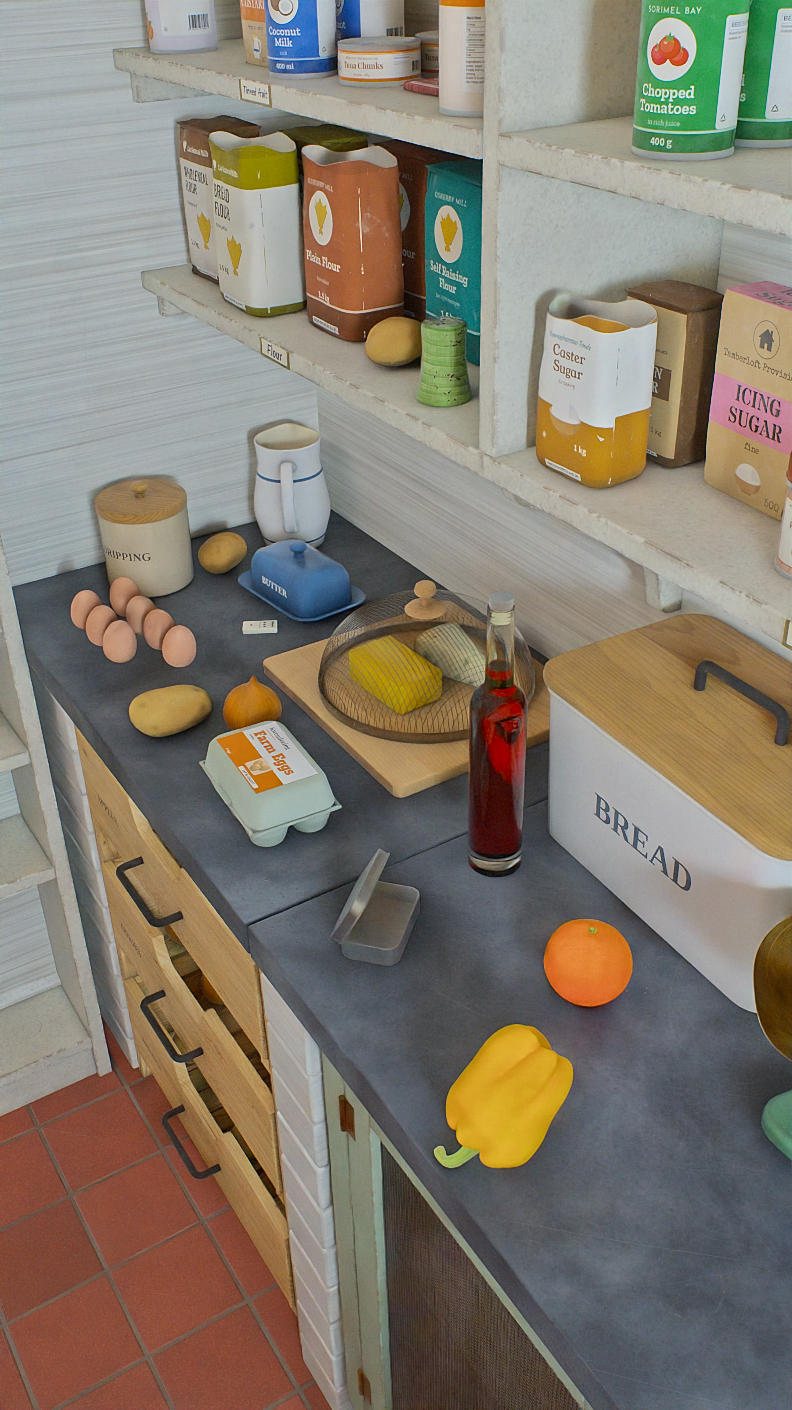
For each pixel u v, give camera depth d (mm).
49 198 1690
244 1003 1503
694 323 1089
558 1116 1071
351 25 1370
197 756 1526
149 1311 1872
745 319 1029
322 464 2101
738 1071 1107
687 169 894
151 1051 2079
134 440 1910
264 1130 1606
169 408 1917
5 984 2247
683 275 1215
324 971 1220
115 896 1948
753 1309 924
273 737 1431
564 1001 1181
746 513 1075
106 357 1829
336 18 1388
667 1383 880
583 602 1596
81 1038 2186
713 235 1213
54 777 2057
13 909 2182
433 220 1397
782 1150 1018
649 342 1072
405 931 1236
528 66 1027
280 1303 1877
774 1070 1107
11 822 2078
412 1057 1129
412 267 1510
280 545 1859
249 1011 1495
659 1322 917
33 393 1796
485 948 1241
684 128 909
